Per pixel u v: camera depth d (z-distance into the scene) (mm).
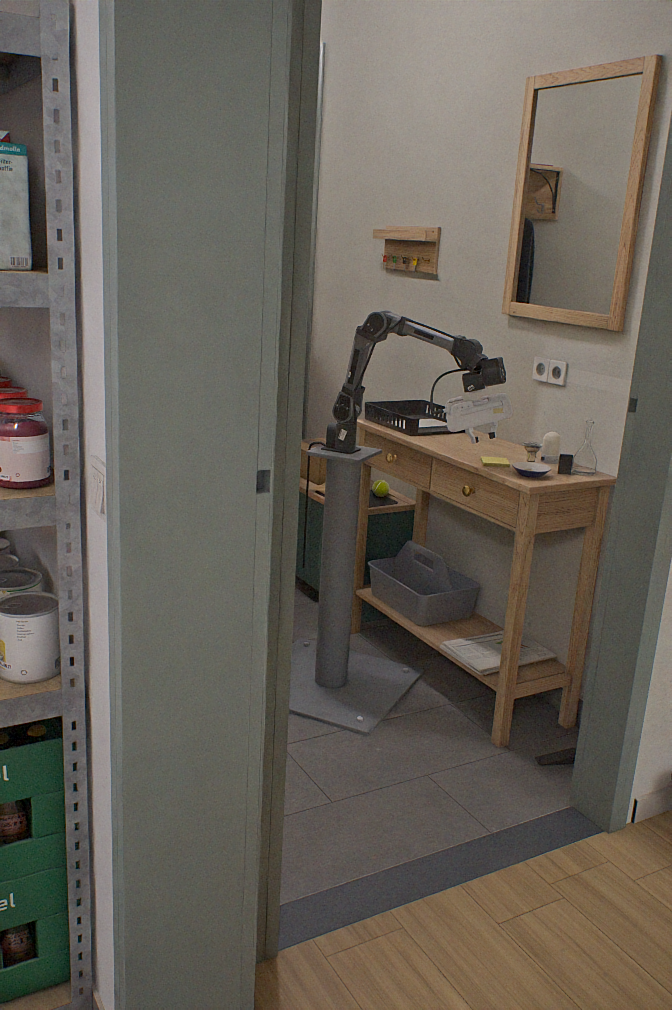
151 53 1058
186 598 1277
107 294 1148
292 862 2135
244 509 1284
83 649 1442
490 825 2312
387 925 1956
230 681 1352
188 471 1226
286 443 1538
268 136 1153
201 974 1481
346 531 2796
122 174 1079
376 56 3453
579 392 2700
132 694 1277
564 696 2790
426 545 3467
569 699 2772
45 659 1459
